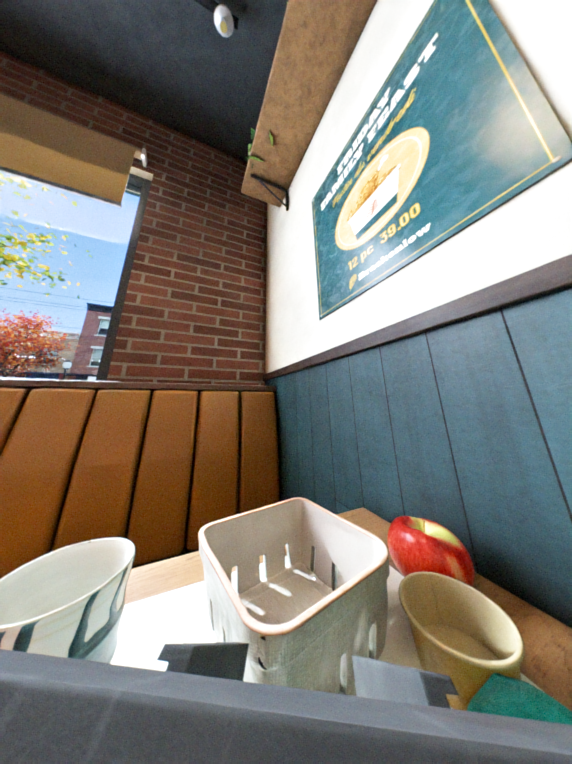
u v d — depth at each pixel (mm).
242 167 1333
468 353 279
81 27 867
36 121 846
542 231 229
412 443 334
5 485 485
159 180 1071
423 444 318
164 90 1043
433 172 343
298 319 754
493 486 243
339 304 535
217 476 659
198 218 1105
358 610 153
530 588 211
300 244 806
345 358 501
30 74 948
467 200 294
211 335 970
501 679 126
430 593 190
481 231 279
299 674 121
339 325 535
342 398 496
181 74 993
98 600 135
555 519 201
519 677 133
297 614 191
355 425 449
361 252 480
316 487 552
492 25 288
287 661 116
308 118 747
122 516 547
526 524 217
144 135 1104
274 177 941
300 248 802
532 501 215
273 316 1004
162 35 888
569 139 214
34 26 864
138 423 632
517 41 266
